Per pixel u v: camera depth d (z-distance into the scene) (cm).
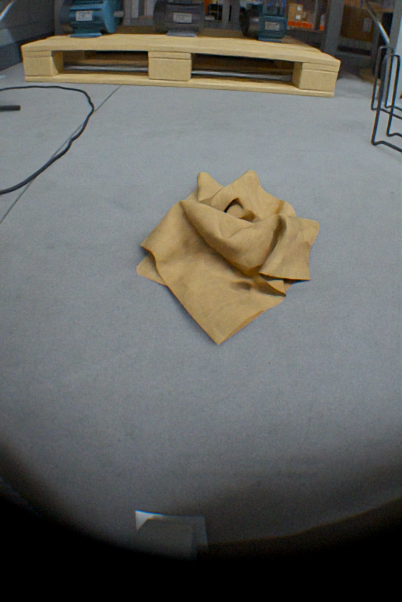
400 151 57.1
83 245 28.9
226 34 129.5
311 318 23.0
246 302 23.2
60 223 31.2
